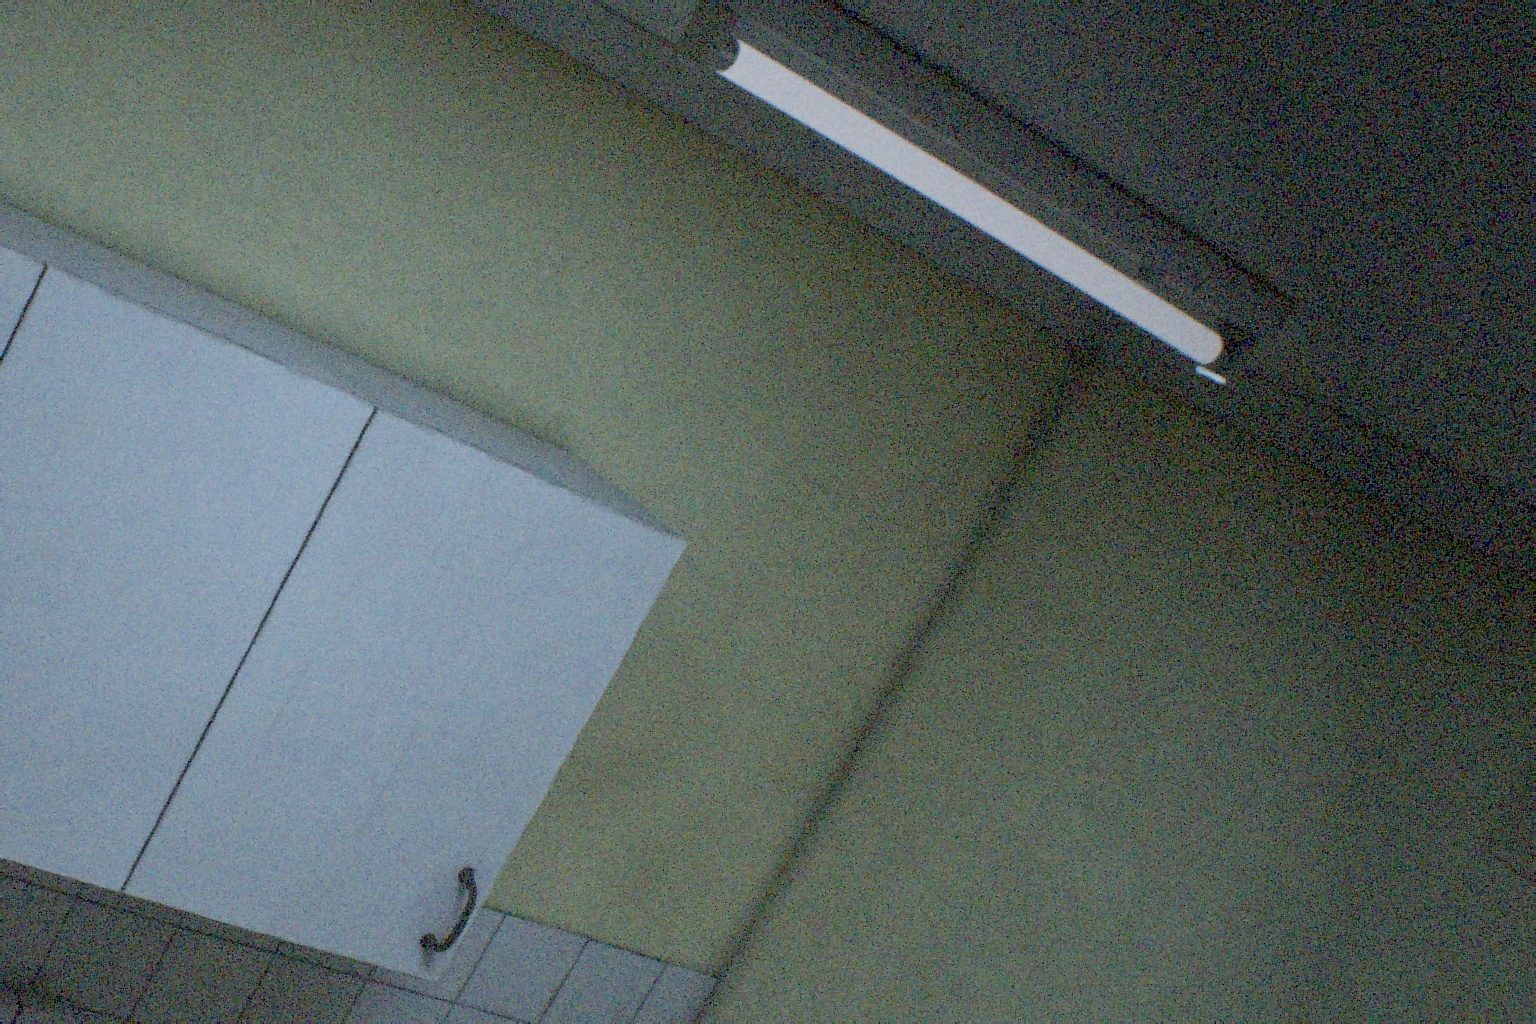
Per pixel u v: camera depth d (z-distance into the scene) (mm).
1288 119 1073
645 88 2743
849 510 3120
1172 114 1248
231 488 2425
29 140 2517
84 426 2339
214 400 2377
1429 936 2435
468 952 3197
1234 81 1056
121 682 2476
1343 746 2607
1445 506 2571
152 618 2457
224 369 2366
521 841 3157
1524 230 1009
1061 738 2982
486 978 3228
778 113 2766
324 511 2475
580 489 2615
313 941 2708
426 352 2796
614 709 3119
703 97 2765
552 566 2606
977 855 3044
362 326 2752
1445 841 2454
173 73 2542
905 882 3140
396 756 2639
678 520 3027
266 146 2615
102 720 2487
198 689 2512
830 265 2946
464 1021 3247
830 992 3194
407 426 2467
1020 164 1663
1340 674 2640
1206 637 2828
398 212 2706
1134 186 1658
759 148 2830
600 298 2848
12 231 2348
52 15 2468
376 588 2537
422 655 2595
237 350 2362
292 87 2596
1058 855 2925
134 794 2539
